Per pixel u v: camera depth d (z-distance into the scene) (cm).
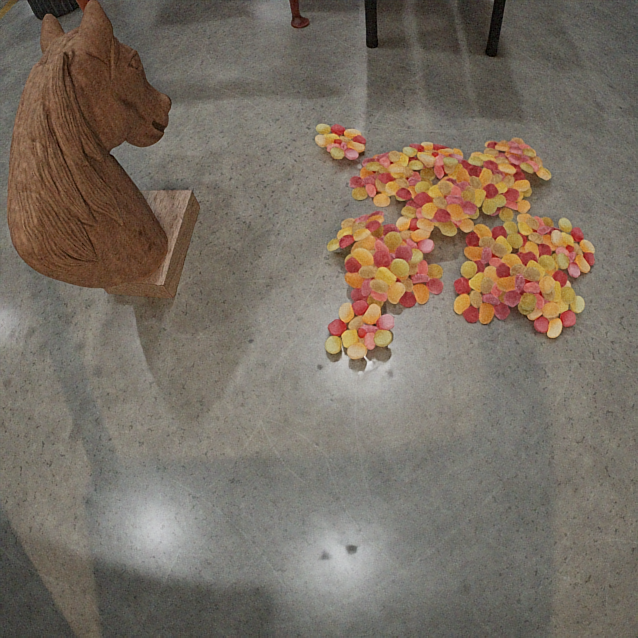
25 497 66.7
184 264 80.1
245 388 70.8
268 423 68.5
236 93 95.6
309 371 70.9
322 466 65.4
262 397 70.1
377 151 85.4
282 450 66.8
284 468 65.8
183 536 63.1
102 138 56.0
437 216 69.4
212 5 112.9
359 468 64.8
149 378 72.9
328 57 97.7
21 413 72.5
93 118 52.9
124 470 67.5
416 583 57.7
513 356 68.5
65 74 46.3
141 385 72.5
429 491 62.6
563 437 63.0
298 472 65.4
